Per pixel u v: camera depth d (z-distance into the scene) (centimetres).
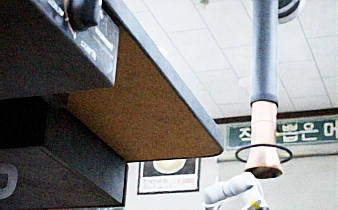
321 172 584.3
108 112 123.7
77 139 125.6
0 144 117.5
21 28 81.5
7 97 98.7
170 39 515.6
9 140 117.2
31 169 125.2
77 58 87.2
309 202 577.9
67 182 130.5
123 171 142.5
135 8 480.4
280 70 547.5
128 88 114.8
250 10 474.5
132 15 99.6
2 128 118.6
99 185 132.1
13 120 118.5
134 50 103.4
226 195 325.4
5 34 83.0
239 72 554.3
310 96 585.0
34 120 117.0
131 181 642.5
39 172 126.4
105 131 131.5
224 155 622.1
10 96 98.3
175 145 135.7
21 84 94.7
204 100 603.4
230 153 621.0
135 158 143.3
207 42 515.7
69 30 83.6
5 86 95.5
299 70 545.7
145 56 104.8
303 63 535.4
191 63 545.7
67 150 121.9
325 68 540.6
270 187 593.8
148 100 118.4
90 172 129.2
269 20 364.5
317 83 563.4
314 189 580.8
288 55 525.8
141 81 112.2
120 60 106.4
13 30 82.0
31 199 141.3
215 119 634.5
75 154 124.5
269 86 350.5
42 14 78.6
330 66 537.3
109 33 93.9
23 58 88.1
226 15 481.7
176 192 622.5
